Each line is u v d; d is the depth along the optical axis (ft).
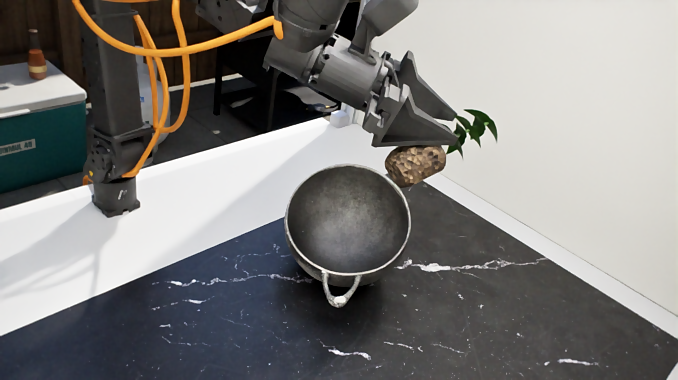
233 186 3.276
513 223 3.469
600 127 2.997
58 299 2.390
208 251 2.787
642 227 3.000
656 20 2.673
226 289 2.600
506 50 3.232
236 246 2.852
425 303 2.752
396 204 2.840
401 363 2.424
